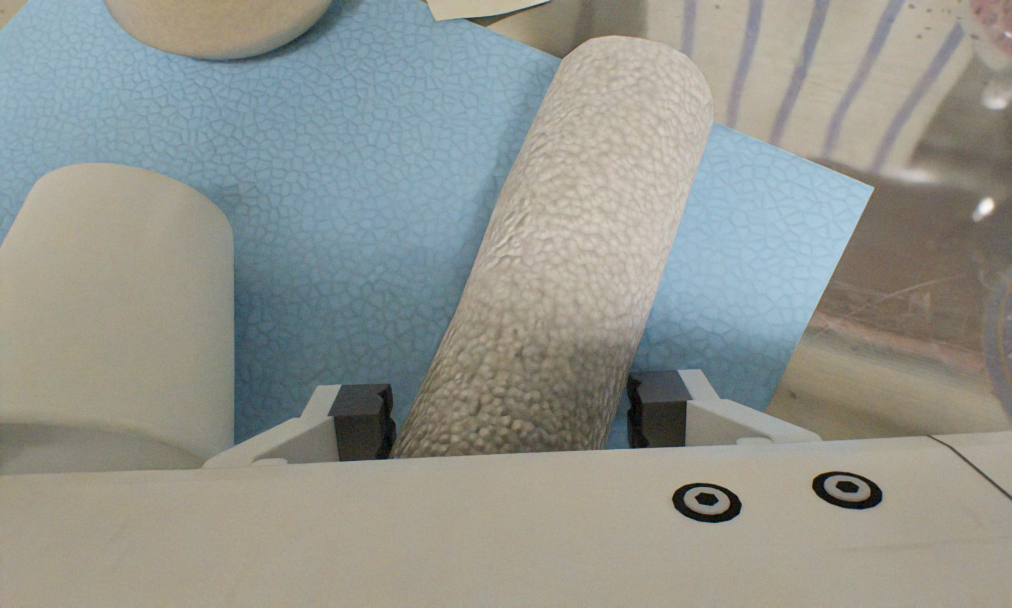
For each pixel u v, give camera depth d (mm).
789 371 172
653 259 152
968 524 88
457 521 93
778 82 198
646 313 156
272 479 103
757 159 187
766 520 91
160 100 210
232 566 87
